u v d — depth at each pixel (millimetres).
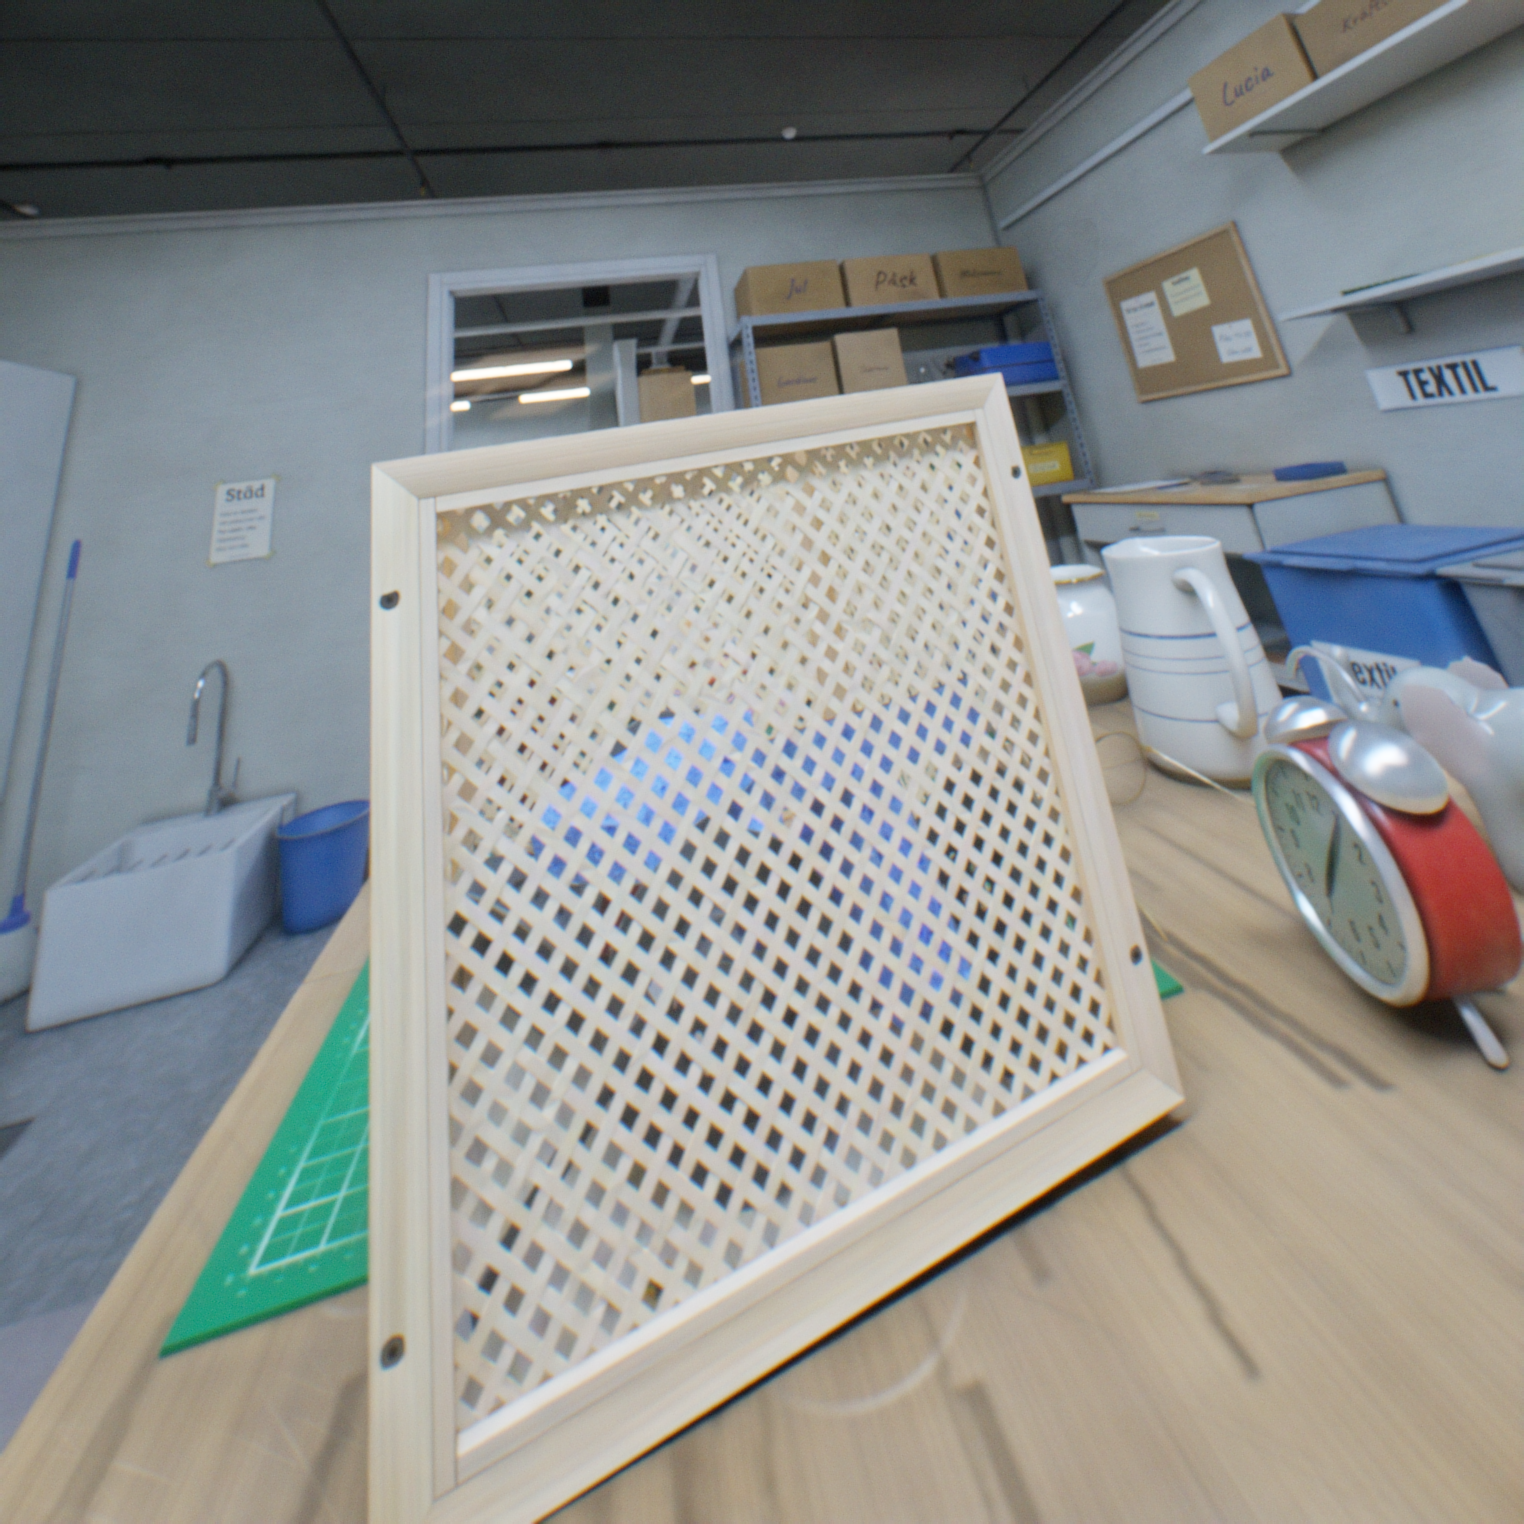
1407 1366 216
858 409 355
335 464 3078
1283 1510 191
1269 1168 277
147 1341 273
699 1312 233
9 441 2649
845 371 3247
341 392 3179
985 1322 241
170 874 2178
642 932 333
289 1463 231
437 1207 223
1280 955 383
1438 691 434
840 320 3517
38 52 3394
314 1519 217
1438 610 1490
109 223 3227
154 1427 246
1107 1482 201
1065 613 785
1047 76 4649
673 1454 220
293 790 2681
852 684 317
